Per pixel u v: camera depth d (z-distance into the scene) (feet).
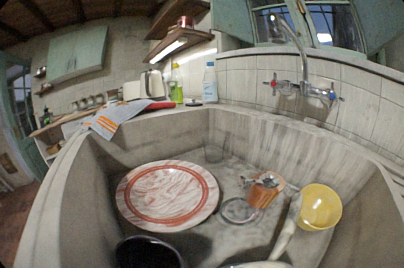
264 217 0.609
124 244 0.224
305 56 0.533
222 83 1.695
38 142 1.256
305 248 0.235
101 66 2.717
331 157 0.532
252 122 1.058
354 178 0.334
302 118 0.988
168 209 0.699
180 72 2.474
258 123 1.011
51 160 1.948
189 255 0.362
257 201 0.671
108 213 0.453
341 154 0.457
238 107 1.457
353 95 0.422
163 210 0.685
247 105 1.503
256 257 0.306
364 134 0.395
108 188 0.748
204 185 0.832
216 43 1.442
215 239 0.486
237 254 0.357
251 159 1.186
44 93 1.361
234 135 1.281
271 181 0.665
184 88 2.539
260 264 0.230
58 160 0.310
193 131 1.400
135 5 1.466
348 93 0.465
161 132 1.164
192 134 1.408
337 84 0.536
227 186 0.950
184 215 0.585
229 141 1.367
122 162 0.998
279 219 0.560
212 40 1.467
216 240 0.478
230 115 1.240
